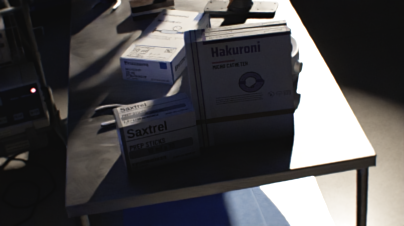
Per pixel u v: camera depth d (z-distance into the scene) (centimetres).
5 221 277.6
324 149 149.8
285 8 205.8
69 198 145.3
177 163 151.2
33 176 299.9
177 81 178.6
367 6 396.4
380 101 318.5
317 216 198.7
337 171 147.4
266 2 207.5
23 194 290.5
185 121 147.3
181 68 181.4
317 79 172.6
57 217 276.6
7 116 271.7
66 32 408.7
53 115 281.1
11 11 278.2
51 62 381.0
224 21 203.0
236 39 142.2
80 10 219.5
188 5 214.1
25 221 276.4
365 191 152.3
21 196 289.6
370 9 393.0
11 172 303.7
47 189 291.7
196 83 146.7
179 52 179.1
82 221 146.9
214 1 211.6
